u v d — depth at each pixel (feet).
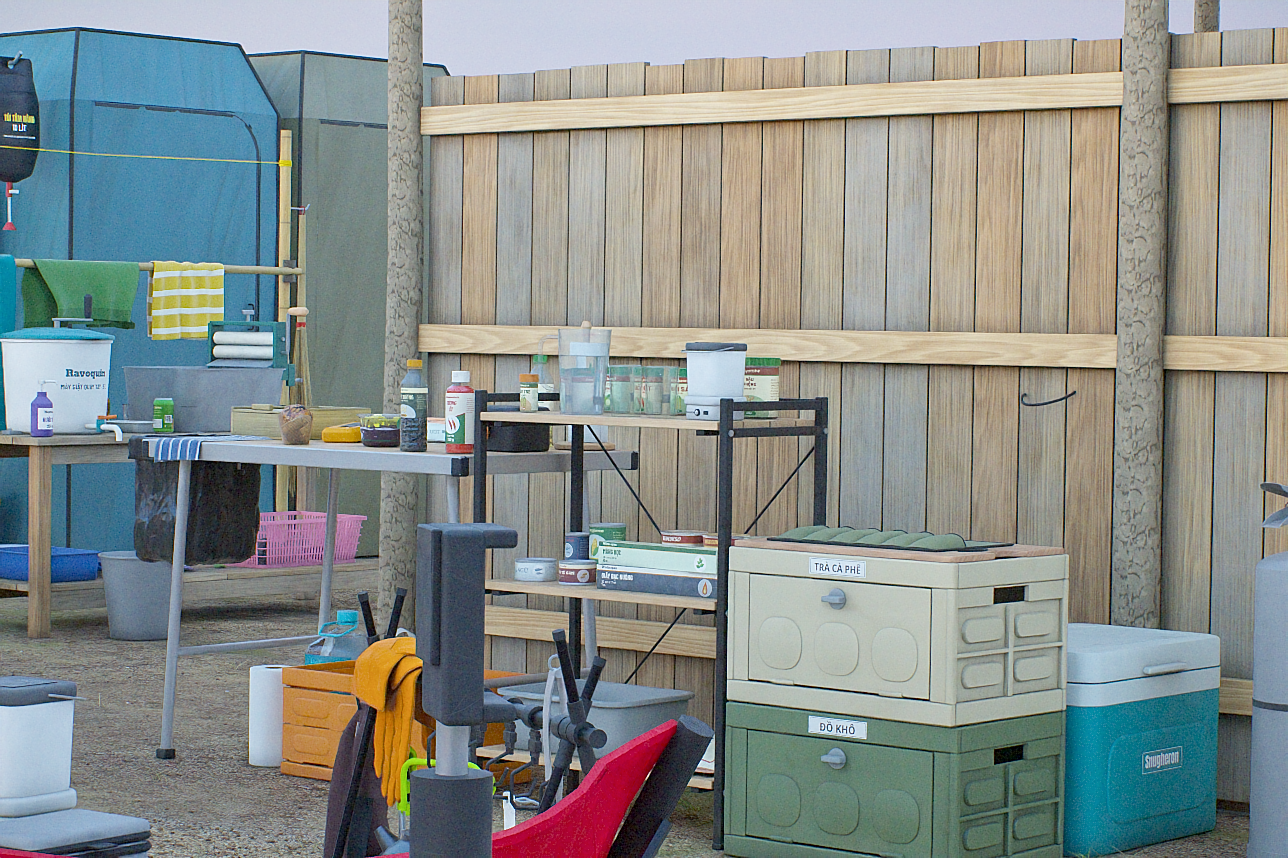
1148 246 21.349
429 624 3.802
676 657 24.702
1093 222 22.015
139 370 34.305
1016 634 18.781
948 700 18.267
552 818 6.102
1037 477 22.371
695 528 24.546
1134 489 21.409
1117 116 21.865
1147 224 21.343
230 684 28.240
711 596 19.902
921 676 18.411
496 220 25.956
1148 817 19.977
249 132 41.612
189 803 21.235
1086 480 22.092
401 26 26.264
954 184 22.816
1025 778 18.894
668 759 6.566
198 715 25.984
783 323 23.915
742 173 24.163
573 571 20.735
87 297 33.402
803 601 19.020
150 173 40.305
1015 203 22.458
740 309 24.200
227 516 24.046
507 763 22.312
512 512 25.883
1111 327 21.930
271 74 43.112
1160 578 21.557
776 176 23.937
